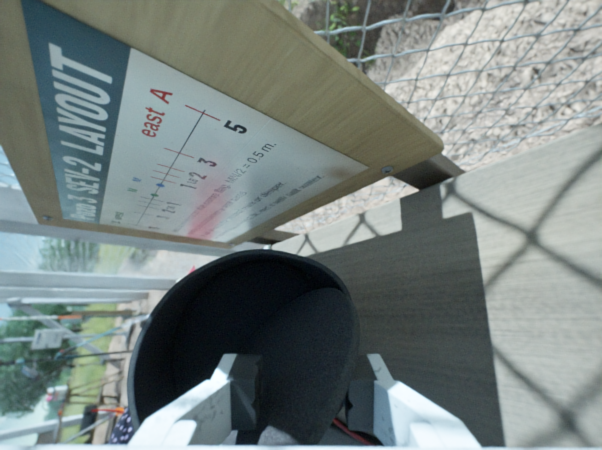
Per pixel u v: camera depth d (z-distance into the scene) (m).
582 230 0.116
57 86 0.095
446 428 0.063
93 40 0.079
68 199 0.187
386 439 0.079
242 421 0.085
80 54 0.084
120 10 0.072
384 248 0.195
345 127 0.121
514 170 0.140
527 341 0.124
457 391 0.143
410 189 0.862
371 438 0.184
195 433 0.065
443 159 0.185
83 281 2.252
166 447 0.052
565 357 0.114
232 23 0.076
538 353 0.120
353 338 0.091
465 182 0.159
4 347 22.004
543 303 0.122
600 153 0.116
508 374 0.127
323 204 0.207
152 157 0.139
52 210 0.207
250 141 0.128
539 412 0.117
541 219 0.128
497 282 0.137
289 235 0.364
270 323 0.154
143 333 0.115
